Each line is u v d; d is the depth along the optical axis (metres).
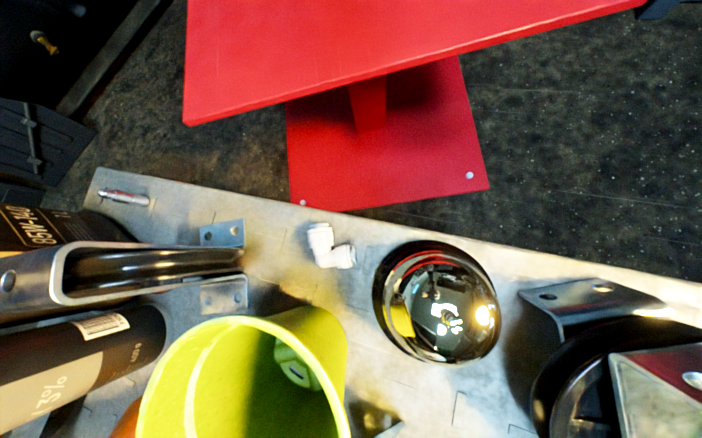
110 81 1.067
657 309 0.099
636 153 0.546
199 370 0.103
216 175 0.827
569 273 0.132
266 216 0.184
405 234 0.157
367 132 0.704
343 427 0.069
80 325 0.140
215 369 0.112
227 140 0.843
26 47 0.845
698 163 0.516
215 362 0.110
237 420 0.115
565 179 0.571
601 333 0.098
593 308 0.106
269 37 0.272
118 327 0.153
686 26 0.568
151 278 0.094
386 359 0.146
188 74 0.293
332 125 0.737
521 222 0.577
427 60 0.228
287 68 0.258
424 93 0.683
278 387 0.145
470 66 0.678
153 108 0.967
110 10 0.977
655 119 0.549
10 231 0.140
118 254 0.090
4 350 0.110
